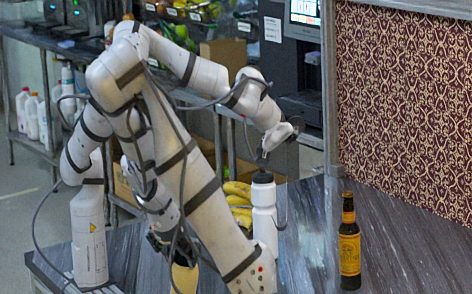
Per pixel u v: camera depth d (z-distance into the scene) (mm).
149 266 3040
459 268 2885
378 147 3520
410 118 3343
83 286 2796
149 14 5942
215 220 1925
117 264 3071
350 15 3553
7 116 7591
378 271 2900
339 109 3695
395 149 3438
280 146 5618
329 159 3728
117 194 6050
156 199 2232
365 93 3541
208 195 1916
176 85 2521
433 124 3246
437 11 3092
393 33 3357
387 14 3371
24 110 7483
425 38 3220
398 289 2779
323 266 2958
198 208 1920
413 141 3347
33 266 3133
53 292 2990
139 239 3254
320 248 3088
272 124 2660
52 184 6969
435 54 3189
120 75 1877
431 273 2865
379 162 3528
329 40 3639
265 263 1947
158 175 1929
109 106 1888
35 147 7157
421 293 2746
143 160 2119
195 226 1939
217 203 1927
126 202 5923
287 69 4551
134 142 1934
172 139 1906
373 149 3547
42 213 6596
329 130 3703
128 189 5905
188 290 2462
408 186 3405
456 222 3217
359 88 3568
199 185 1915
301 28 4294
